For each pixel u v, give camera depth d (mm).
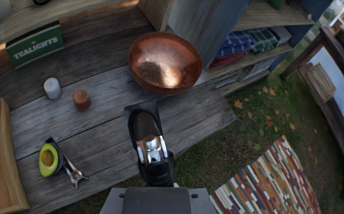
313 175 1503
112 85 565
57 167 386
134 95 568
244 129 1525
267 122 1619
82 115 503
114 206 142
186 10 797
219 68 1053
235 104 1612
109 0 447
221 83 1307
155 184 199
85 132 485
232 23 629
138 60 577
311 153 1616
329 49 1302
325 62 1917
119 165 471
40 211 357
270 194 1318
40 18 371
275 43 1277
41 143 437
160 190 134
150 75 583
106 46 625
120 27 679
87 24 653
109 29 663
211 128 581
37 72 519
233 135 1477
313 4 1062
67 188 408
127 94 564
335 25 1468
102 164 461
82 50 596
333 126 1565
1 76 474
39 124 456
